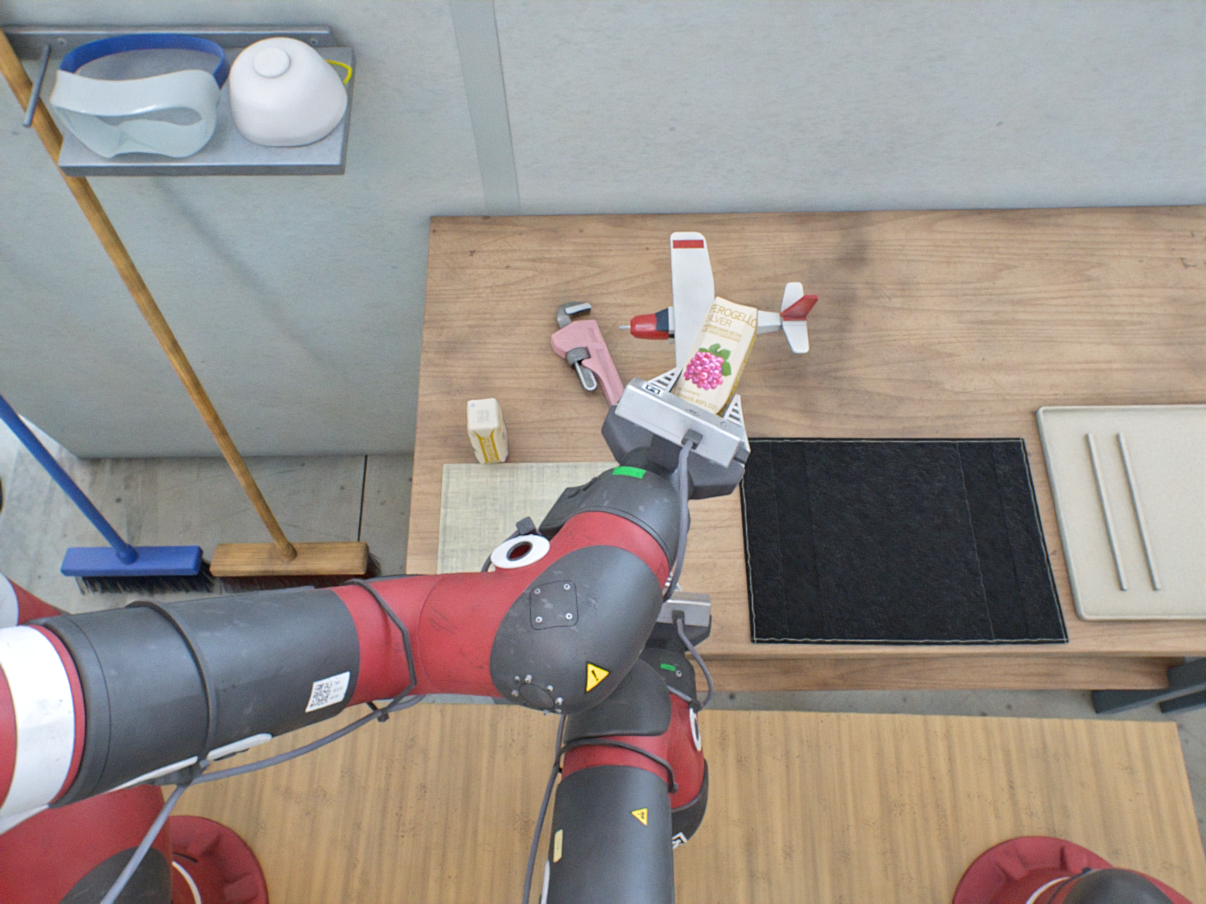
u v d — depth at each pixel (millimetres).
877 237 1346
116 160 1005
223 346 1707
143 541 2098
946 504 1189
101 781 477
